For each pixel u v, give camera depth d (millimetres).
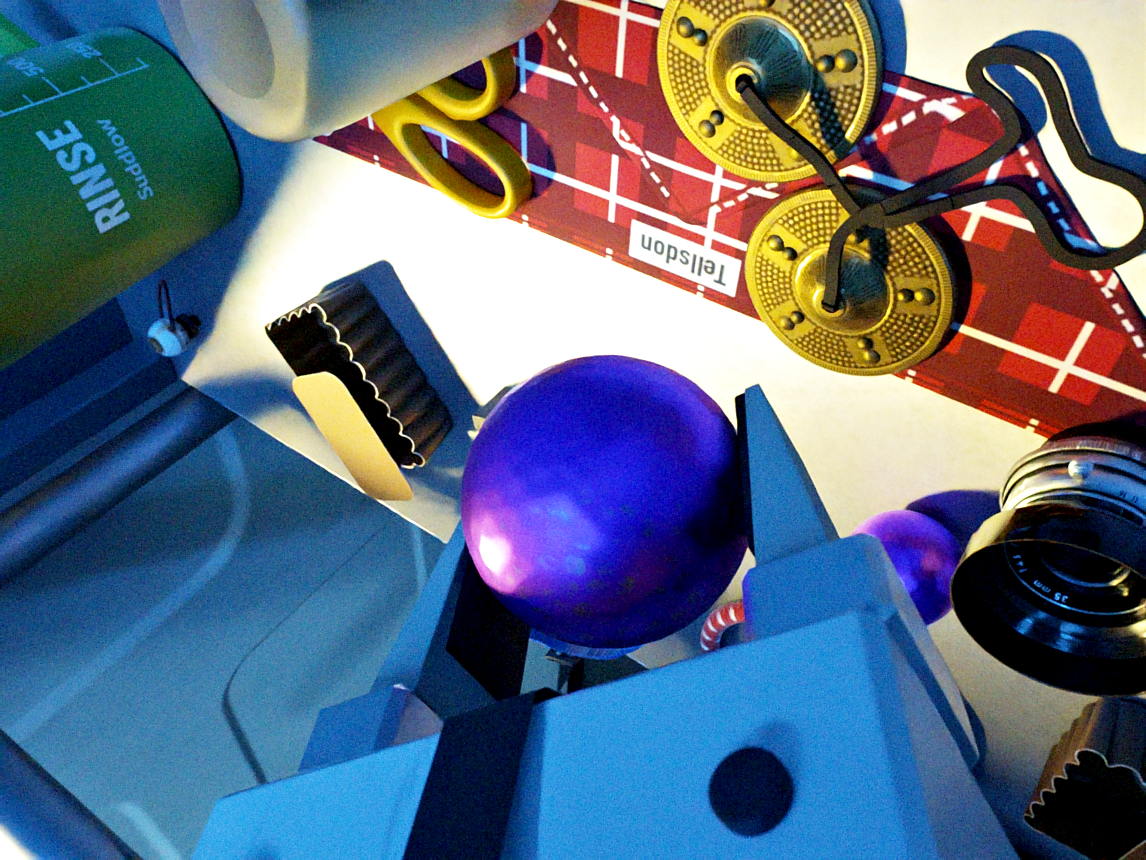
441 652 121
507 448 115
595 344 374
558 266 359
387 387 446
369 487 505
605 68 290
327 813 86
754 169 276
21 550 581
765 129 265
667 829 65
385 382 443
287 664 1482
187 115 414
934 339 277
